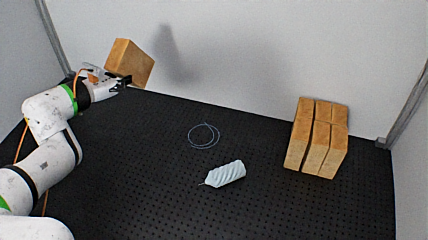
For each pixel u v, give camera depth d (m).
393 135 0.991
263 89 1.134
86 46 1.332
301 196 0.929
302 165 1.016
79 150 0.668
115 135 1.176
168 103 1.326
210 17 0.978
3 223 0.236
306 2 0.810
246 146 1.112
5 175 0.381
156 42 1.154
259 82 1.115
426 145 0.736
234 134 1.162
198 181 0.996
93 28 1.221
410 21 0.704
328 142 0.878
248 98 1.200
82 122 1.244
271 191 0.953
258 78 1.103
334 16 0.806
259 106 1.210
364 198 0.899
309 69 0.984
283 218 0.872
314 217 0.865
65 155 0.590
